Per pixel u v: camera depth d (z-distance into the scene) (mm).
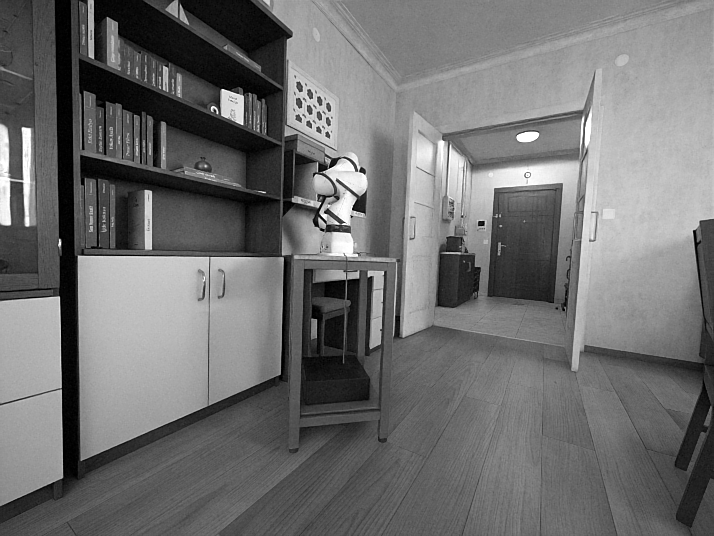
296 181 2190
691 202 2310
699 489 913
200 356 1339
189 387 1305
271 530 865
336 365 1470
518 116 2890
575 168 5389
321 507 949
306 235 2392
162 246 1477
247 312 1538
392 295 1249
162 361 1205
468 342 2833
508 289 6011
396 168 3584
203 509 925
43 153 852
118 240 1324
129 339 1103
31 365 859
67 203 995
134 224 1277
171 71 1321
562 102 2717
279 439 1280
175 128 1494
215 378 1408
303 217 2350
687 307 2337
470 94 3125
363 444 1268
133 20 1193
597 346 2635
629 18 2423
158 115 1359
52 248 880
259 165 1789
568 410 1622
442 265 4744
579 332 2153
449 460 1190
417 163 2908
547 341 2973
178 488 1001
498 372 2121
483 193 6204
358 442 1280
